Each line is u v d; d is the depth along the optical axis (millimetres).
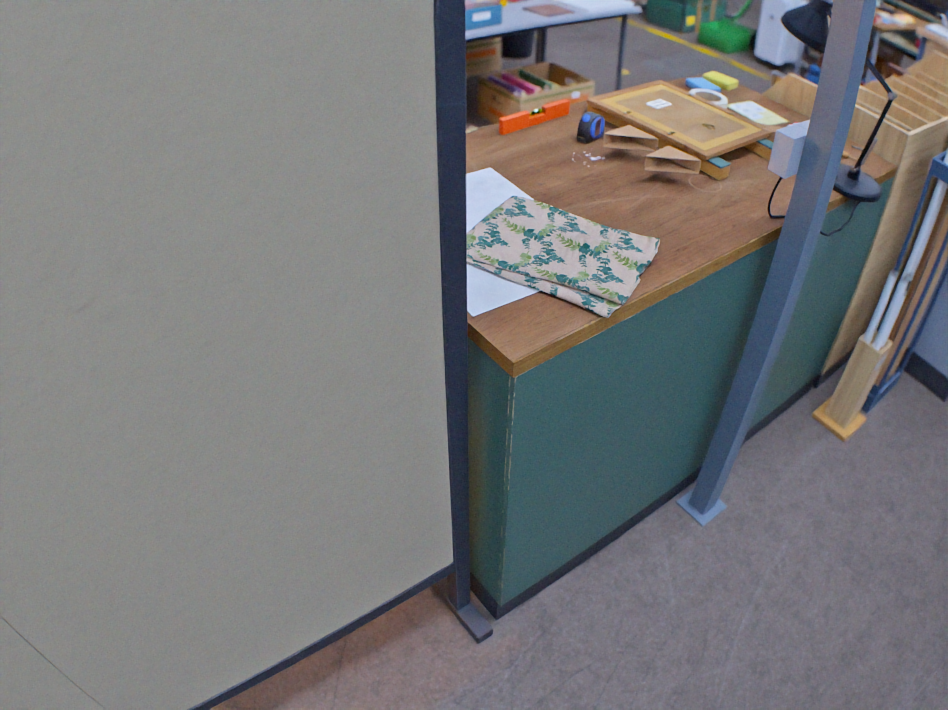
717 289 1342
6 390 649
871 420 2180
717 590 1754
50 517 780
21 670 882
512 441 1197
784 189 1482
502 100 3615
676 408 1559
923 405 2228
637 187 1452
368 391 1026
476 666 1618
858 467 2036
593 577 1795
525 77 3708
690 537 1877
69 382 701
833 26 983
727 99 1868
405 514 1284
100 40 512
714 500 1904
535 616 1716
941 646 1560
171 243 692
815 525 1888
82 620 916
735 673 1579
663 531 1894
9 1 426
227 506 981
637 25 5337
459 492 1342
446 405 1163
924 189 1676
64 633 905
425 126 805
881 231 1832
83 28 493
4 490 711
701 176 1502
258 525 1049
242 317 810
